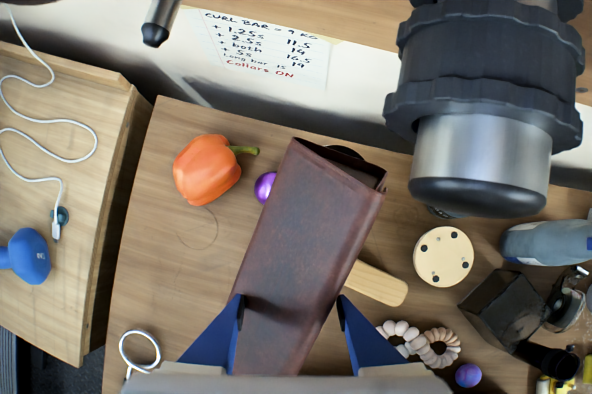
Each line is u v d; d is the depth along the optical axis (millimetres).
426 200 151
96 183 520
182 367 168
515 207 136
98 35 541
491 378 537
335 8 329
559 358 434
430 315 554
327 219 240
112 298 499
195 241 540
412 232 582
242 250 546
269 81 583
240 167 541
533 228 517
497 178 132
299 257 246
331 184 242
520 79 133
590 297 557
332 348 526
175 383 65
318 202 245
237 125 589
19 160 506
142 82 731
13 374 940
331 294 235
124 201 607
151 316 502
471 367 514
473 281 574
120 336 486
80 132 533
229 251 543
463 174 135
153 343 480
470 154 136
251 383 68
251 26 428
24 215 488
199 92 711
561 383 424
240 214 558
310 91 588
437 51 146
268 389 66
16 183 497
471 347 548
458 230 540
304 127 786
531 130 138
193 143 512
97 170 524
